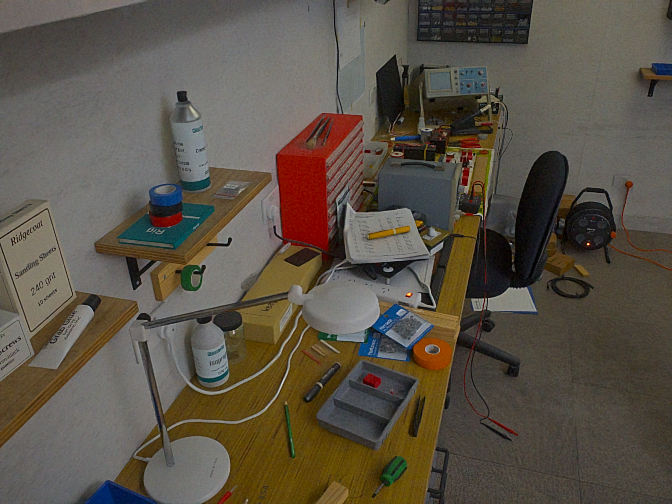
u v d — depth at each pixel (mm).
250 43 1438
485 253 2081
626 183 3385
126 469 1127
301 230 1770
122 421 1111
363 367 1349
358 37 2361
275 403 1272
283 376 1347
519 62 3265
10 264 699
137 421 1160
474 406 2276
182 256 924
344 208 1837
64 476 970
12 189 797
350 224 1767
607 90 3202
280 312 1472
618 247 3334
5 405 641
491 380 2402
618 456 2049
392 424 1191
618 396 2304
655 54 3054
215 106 1309
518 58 3256
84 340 738
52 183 866
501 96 3302
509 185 3616
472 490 1942
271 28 1547
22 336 694
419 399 1259
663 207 3409
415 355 1369
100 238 985
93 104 930
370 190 2263
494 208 3547
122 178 1022
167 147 1145
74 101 889
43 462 919
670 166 3292
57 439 943
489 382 2392
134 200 1063
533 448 2089
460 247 1854
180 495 1050
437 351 1394
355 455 1142
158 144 1114
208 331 1263
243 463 1132
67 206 901
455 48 3328
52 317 780
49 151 853
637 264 3167
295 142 1754
